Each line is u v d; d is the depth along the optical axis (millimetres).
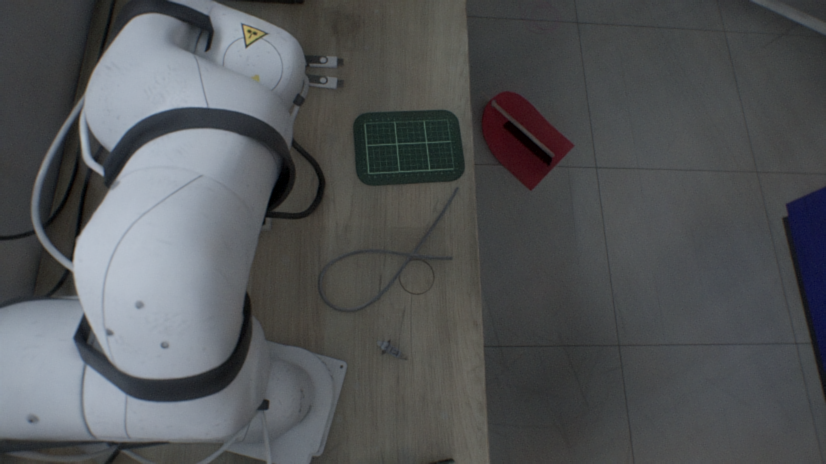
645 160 1820
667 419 1558
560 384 1558
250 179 287
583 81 1895
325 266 781
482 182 1733
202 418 279
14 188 695
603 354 1599
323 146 847
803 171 1873
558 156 1787
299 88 421
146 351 238
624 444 1524
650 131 1859
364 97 882
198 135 280
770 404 1603
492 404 1521
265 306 761
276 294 768
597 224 1729
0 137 666
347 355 752
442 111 885
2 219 672
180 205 240
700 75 1957
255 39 384
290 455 637
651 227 1745
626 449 1521
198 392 261
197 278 231
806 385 1633
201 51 380
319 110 866
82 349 259
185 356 244
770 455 1556
